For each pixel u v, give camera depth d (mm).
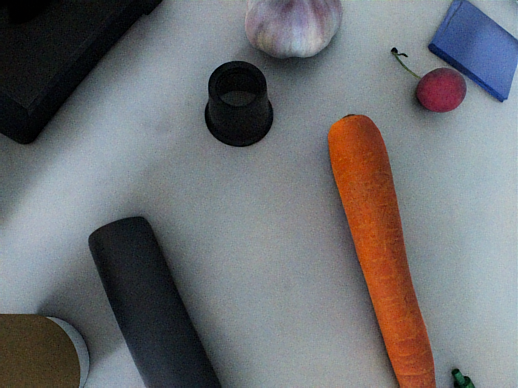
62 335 111
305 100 167
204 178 152
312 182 155
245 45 174
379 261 126
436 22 190
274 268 144
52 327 109
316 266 145
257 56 172
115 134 155
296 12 137
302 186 155
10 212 141
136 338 107
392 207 130
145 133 156
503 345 140
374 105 169
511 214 159
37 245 138
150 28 173
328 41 154
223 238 146
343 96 169
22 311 130
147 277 114
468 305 145
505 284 149
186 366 107
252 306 139
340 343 137
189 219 147
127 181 149
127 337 109
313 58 174
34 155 149
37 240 139
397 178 159
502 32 188
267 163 156
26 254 137
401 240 129
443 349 139
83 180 148
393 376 135
